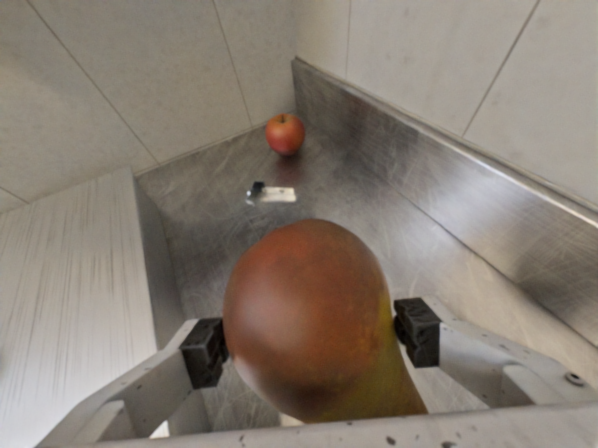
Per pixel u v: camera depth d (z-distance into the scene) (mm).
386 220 291
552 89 157
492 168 195
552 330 202
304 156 388
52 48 263
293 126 339
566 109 156
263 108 448
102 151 356
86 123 323
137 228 226
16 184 328
